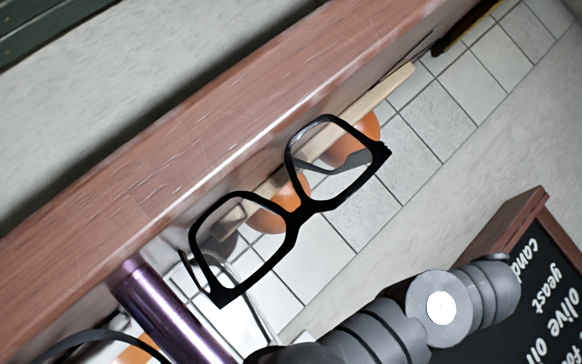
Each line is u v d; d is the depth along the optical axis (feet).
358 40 1.051
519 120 3.204
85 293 0.792
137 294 1.054
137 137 0.871
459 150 2.997
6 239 0.766
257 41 2.787
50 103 2.375
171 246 1.256
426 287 0.569
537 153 3.181
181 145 0.885
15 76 2.355
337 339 0.539
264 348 0.702
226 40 2.733
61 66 2.435
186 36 2.671
